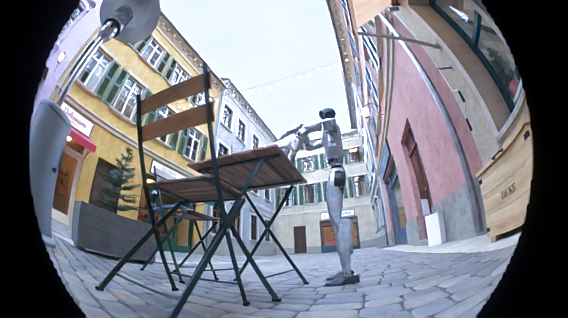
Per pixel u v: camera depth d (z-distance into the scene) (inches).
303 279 45.96
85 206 42.76
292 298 31.30
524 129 14.12
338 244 43.70
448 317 8.56
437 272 27.15
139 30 59.38
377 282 36.02
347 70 433.46
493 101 40.86
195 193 33.06
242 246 35.04
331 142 58.06
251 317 20.16
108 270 29.07
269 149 40.19
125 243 54.50
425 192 136.52
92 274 20.07
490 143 43.52
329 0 284.40
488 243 27.85
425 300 15.69
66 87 29.15
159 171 56.79
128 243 55.74
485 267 14.80
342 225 45.26
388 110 193.43
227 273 70.56
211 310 21.66
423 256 57.78
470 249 33.70
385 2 80.72
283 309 24.46
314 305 26.00
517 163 18.01
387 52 135.12
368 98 311.47
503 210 23.03
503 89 37.14
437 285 20.00
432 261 40.59
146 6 51.61
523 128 14.49
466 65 49.85
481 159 51.04
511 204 19.72
